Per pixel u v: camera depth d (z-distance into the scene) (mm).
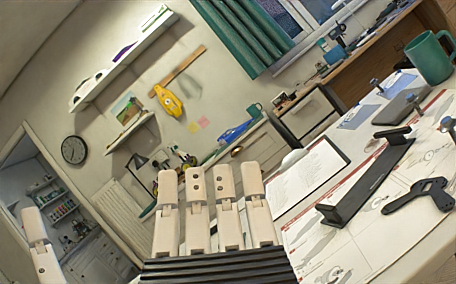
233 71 2579
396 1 2341
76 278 3460
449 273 1017
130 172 2737
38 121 2723
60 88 2670
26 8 2001
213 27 2460
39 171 4960
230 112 2624
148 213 2304
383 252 358
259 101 2601
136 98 2646
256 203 225
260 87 2585
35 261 162
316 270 430
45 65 2649
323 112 2018
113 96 2655
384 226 399
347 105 2395
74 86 2661
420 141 502
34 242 177
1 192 3889
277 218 696
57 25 2563
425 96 636
